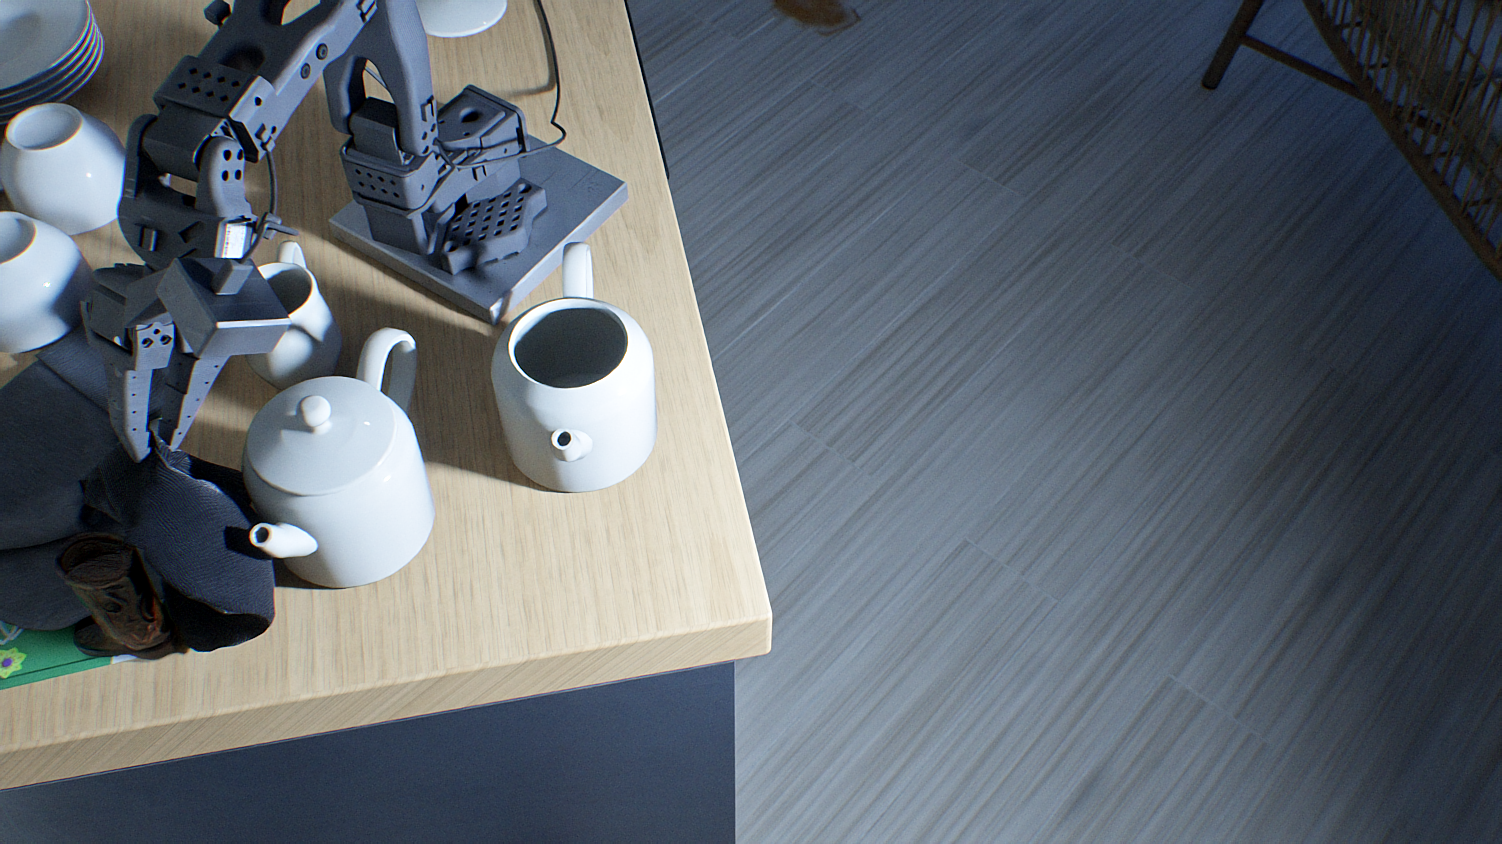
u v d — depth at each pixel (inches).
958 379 82.35
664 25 102.05
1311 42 101.74
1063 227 90.02
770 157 93.69
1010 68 99.54
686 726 35.60
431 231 36.82
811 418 80.50
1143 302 86.19
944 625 72.47
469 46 44.41
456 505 33.91
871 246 88.81
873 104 97.04
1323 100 97.82
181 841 34.91
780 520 76.26
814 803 66.62
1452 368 83.27
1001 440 79.70
